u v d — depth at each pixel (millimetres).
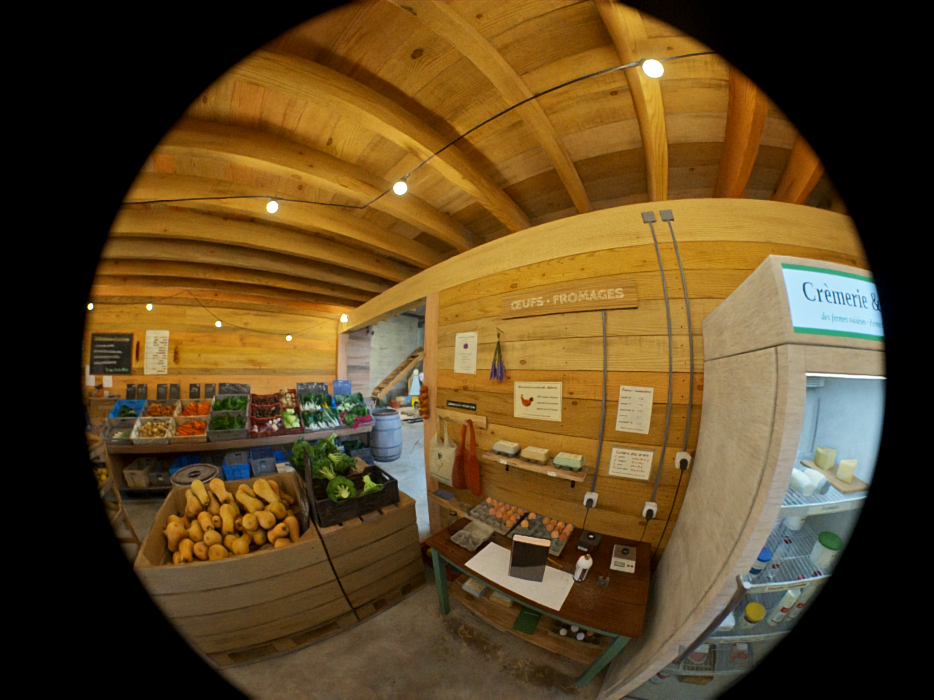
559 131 608
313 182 654
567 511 1103
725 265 587
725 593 160
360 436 4048
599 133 563
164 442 813
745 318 323
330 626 631
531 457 1112
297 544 645
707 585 231
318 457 1260
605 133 552
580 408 1094
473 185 878
